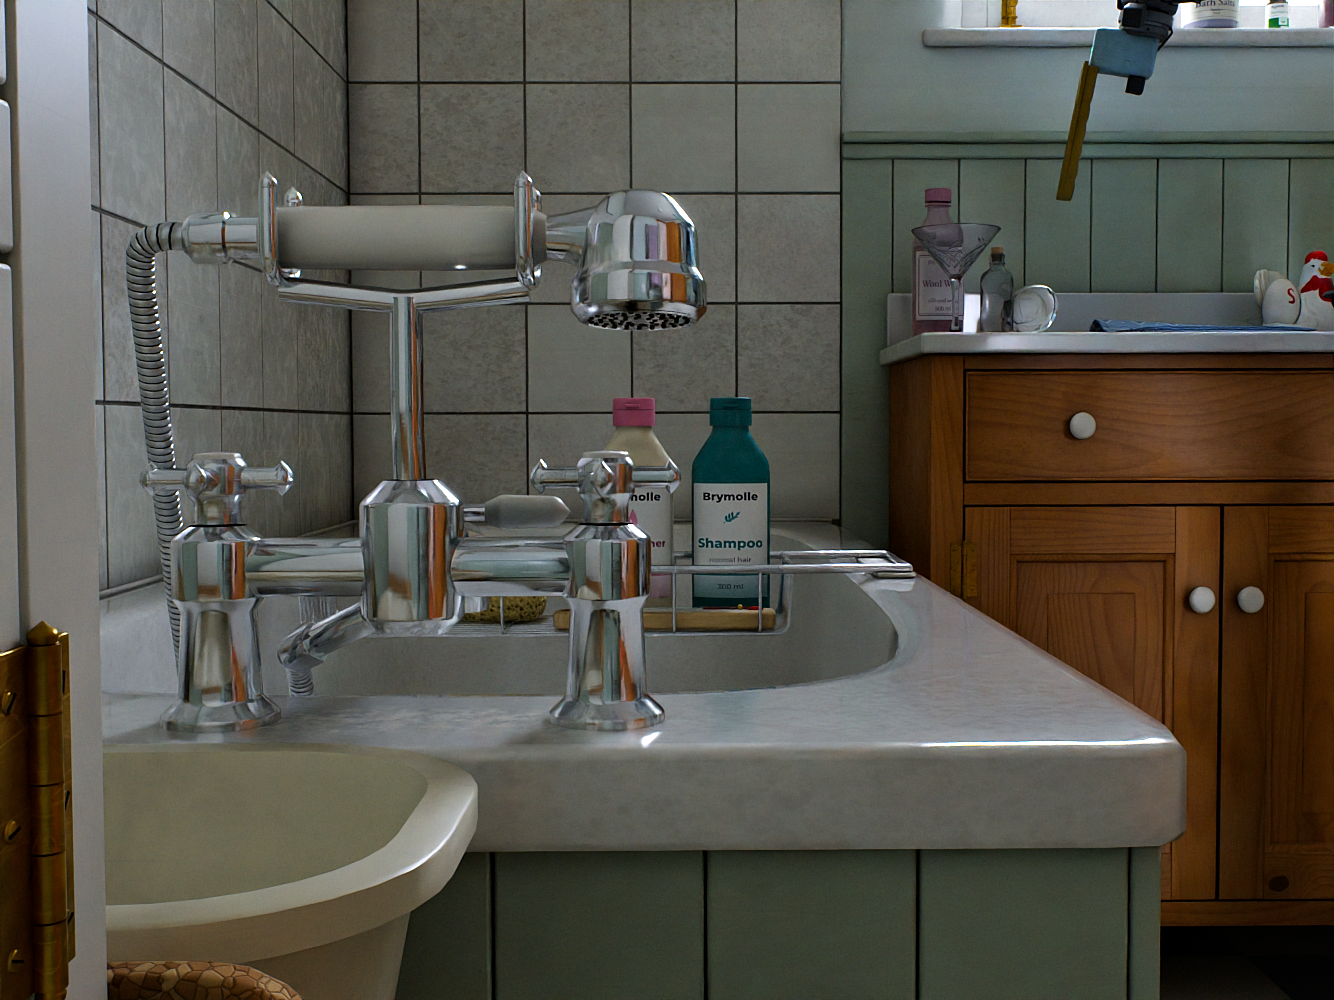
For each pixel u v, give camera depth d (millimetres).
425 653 1959
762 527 1390
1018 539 1752
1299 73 2102
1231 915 1776
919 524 1830
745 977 628
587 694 659
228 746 596
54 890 270
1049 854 627
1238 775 1768
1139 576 1764
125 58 1246
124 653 1043
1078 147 1894
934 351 1722
